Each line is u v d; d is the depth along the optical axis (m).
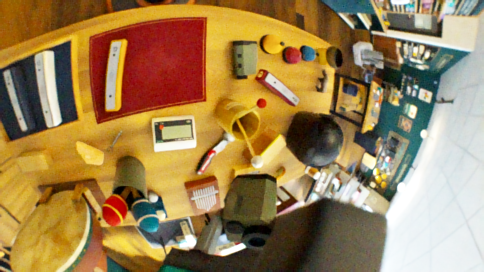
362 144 3.404
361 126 1.706
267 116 0.635
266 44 0.464
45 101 0.164
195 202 0.600
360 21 1.597
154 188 0.524
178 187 0.574
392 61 2.906
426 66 1.777
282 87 0.548
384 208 3.993
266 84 0.526
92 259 0.184
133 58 0.327
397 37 1.678
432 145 1.664
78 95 0.259
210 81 0.475
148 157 0.471
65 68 0.200
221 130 0.564
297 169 0.918
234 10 0.395
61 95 0.220
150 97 0.402
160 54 0.363
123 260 1.614
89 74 0.267
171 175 0.539
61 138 0.261
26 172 0.164
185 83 0.437
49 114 0.183
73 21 0.428
